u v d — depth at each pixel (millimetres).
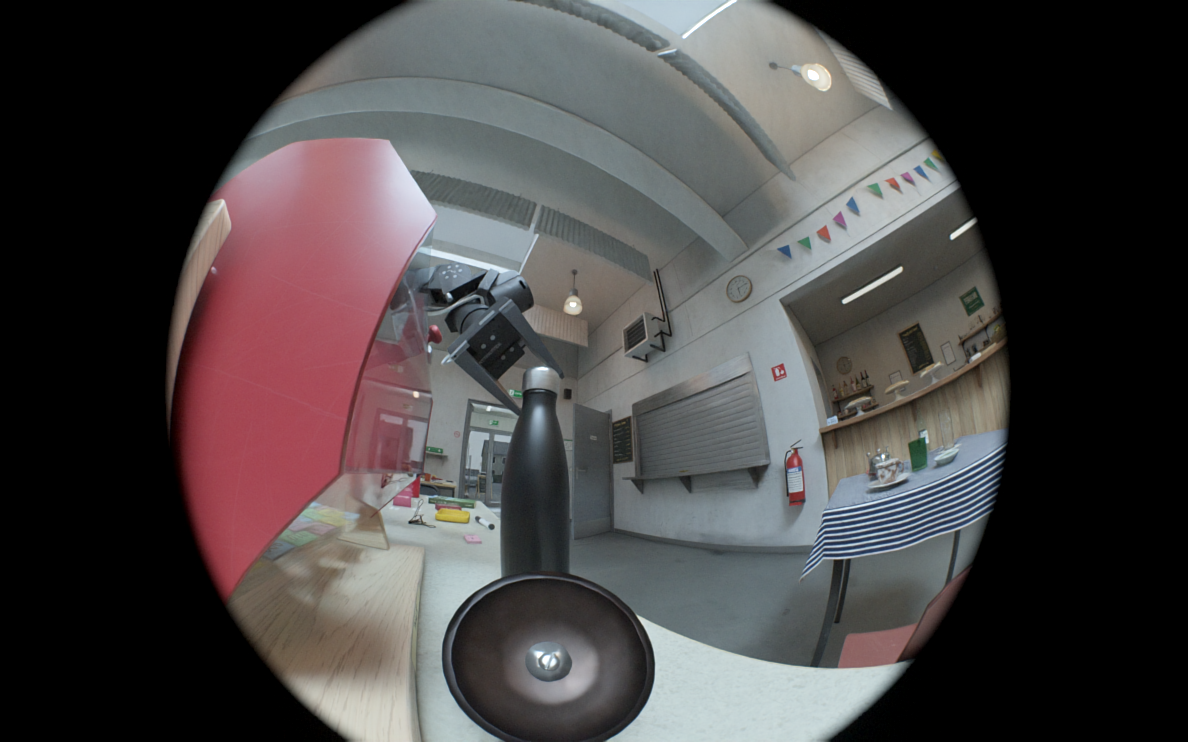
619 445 4099
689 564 1884
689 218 2142
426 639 97
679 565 1902
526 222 2395
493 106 1038
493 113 1100
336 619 52
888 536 188
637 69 1051
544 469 216
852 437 1270
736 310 2529
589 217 3008
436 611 142
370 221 57
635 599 1316
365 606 85
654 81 1166
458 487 3931
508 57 847
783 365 1966
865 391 2327
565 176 2399
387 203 62
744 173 2026
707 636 739
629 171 1716
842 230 1271
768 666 59
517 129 1286
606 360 5007
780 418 1922
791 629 529
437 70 743
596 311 5060
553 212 2698
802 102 730
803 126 1036
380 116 968
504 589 77
